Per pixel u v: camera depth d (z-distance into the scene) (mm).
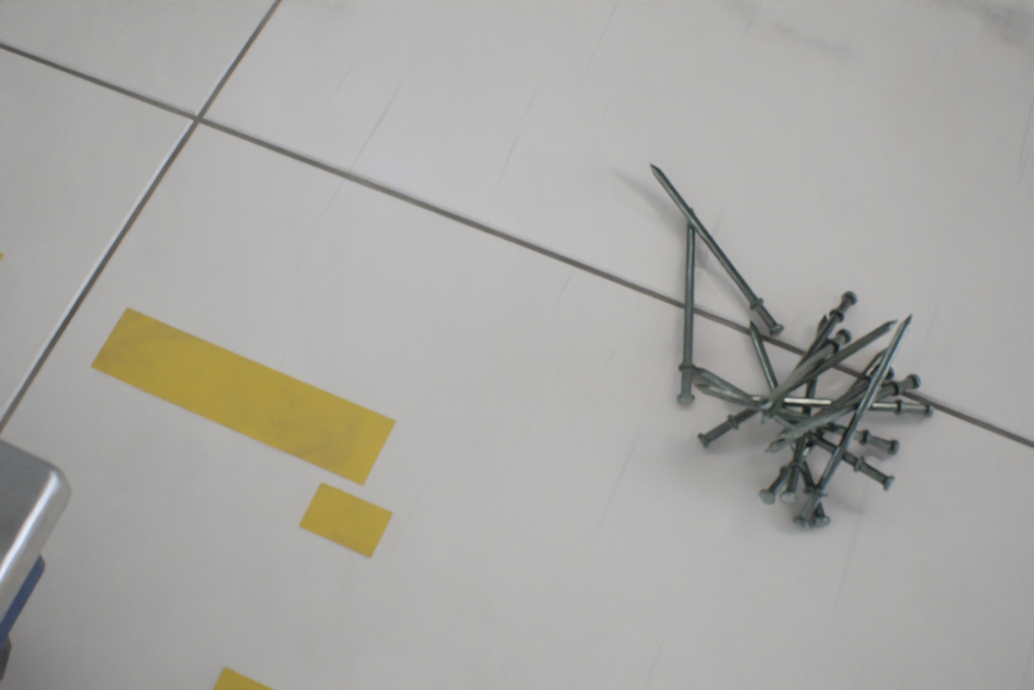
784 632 550
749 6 697
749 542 567
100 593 544
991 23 701
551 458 580
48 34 671
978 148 663
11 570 447
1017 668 545
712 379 594
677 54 680
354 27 679
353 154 644
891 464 585
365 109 656
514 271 620
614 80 671
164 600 545
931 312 620
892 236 637
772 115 666
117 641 536
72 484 565
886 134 664
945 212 645
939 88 679
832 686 540
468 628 545
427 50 674
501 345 603
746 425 591
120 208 626
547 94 665
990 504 578
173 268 613
